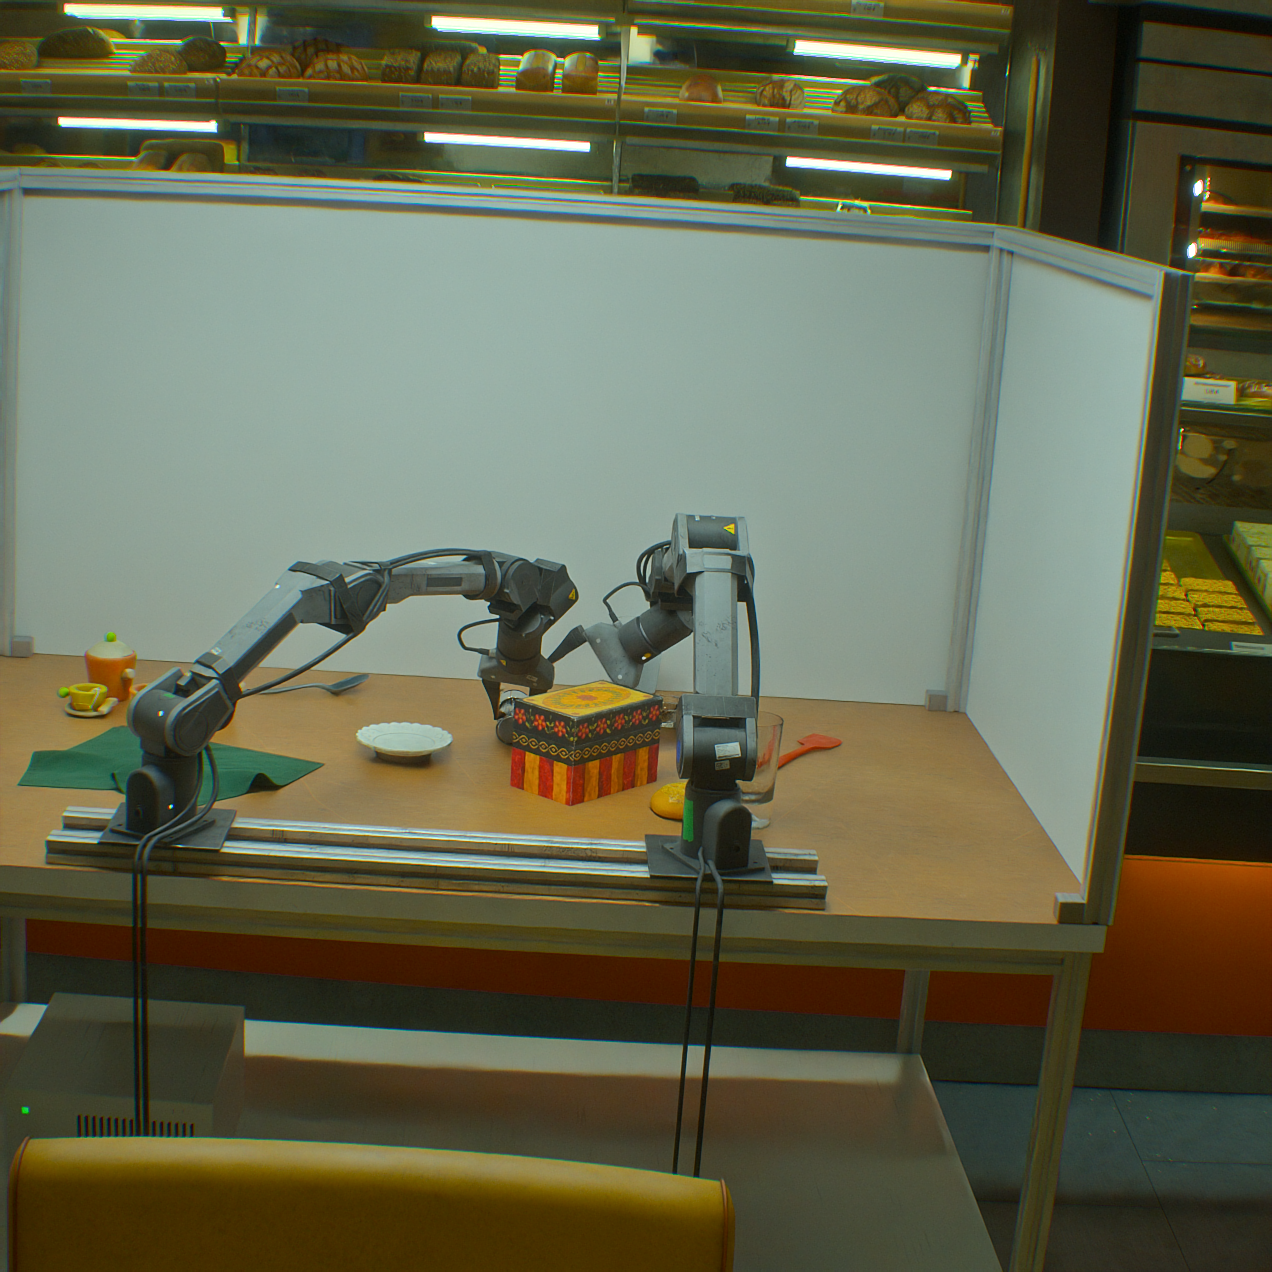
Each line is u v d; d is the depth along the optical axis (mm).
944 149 5883
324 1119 3019
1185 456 6324
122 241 3068
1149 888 3712
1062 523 2730
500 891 2381
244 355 3117
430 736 2881
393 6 5855
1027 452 2946
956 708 3267
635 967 3757
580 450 3172
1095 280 2617
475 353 3130
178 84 5840
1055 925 2403
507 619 2767
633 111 5857
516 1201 1597
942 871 2552
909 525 3218
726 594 2460
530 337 3127
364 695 3124
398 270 3096
